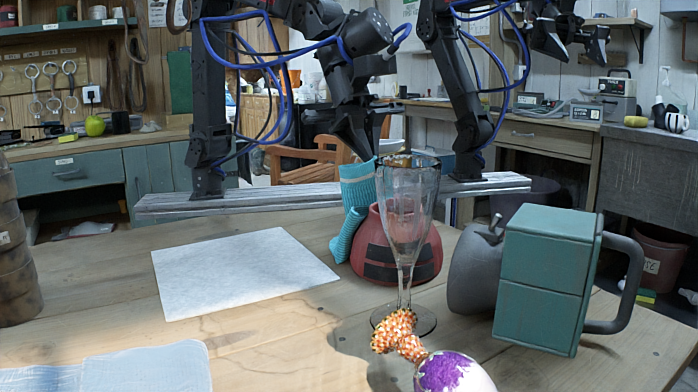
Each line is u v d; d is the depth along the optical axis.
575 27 0.625
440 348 0.397
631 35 1.793
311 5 0.577
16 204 0.419
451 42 0.906
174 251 0.632
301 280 0.541
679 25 1.560
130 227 1.883
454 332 0.422
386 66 0.522
